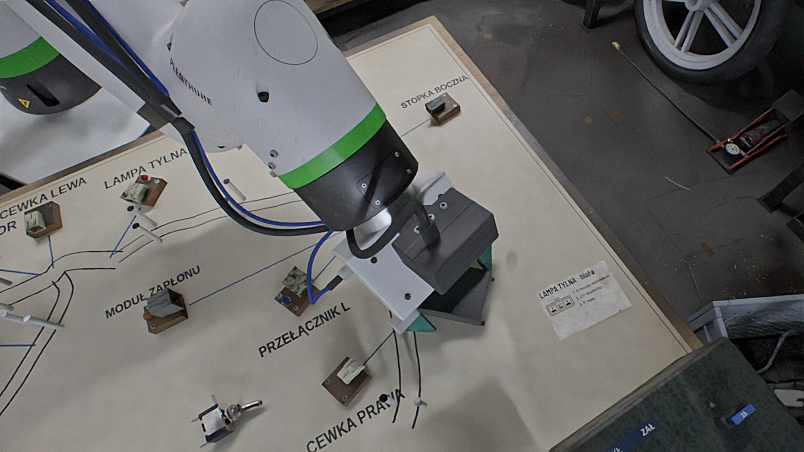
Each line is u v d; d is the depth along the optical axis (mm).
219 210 541
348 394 435
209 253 516
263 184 557
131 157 577
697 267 1357
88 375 456
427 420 435
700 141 1567
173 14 358
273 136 315
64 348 468
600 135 1581
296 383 451
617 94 1666
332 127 323
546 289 493
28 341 472
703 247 1384
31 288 498
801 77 1700
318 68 312
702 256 1373
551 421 434
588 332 472
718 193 1473
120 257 514
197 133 371
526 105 1644
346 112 328
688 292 1323
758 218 1430
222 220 535
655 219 1431
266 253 515
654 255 1376
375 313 483
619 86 1683
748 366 354
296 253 515
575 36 1805
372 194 353
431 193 412
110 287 498
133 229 530
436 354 463
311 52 309
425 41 667
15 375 456
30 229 512
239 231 528
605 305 484
